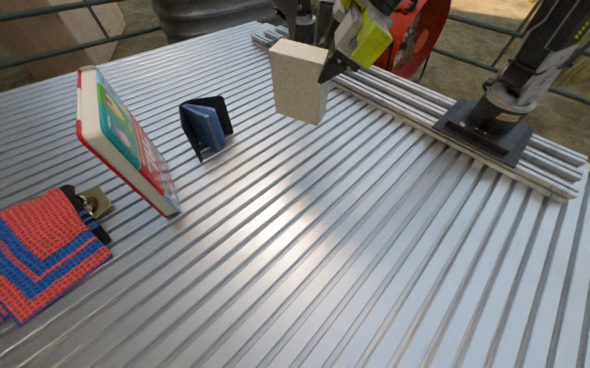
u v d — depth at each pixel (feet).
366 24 0.679
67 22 5.619
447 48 8.709
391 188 1.539
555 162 1.558
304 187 1.473
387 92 2.102
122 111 1.076
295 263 1.201
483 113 1.577
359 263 1.180
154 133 1.747
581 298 1.109
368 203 1.412
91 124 0.814
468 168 1.631
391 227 1.314
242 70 2.399
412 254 1.219
